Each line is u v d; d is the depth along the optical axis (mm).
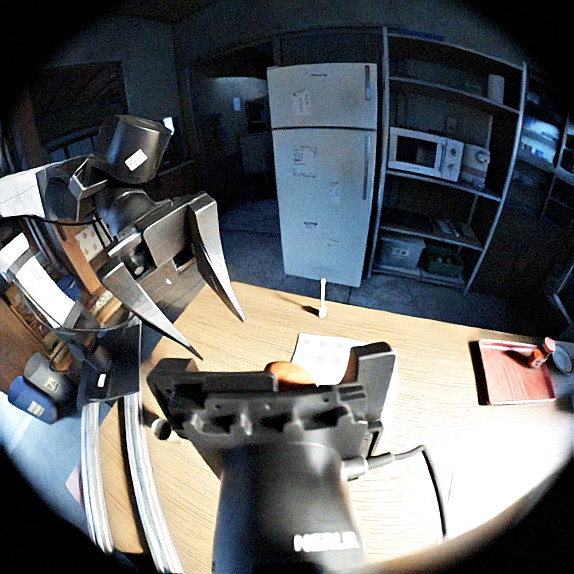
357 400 74
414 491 203
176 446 287
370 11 684
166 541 136
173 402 74
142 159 148
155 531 138
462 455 225
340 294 1561
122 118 120
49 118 1408
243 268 1868
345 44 929
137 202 162
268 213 2738
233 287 617
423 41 541
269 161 2830
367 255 1912
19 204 119
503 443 207
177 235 165
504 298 1337
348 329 483
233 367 425
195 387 84
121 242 126
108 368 352
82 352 281
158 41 967
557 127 538
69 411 789
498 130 838
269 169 2978
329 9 754
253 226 2477
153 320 150
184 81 1419
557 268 1131
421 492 198
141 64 983
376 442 104
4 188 97
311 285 1654
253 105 2752
